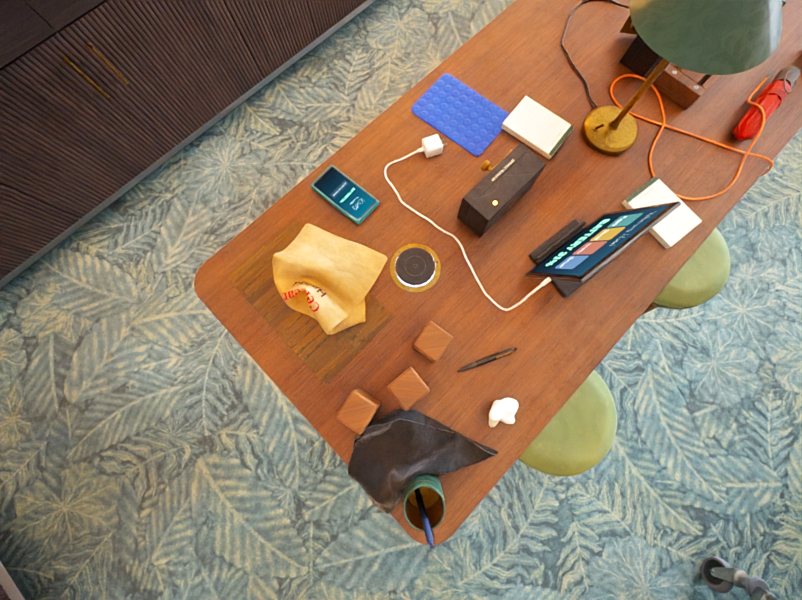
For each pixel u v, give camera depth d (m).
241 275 0.751
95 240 1.734
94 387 1.572
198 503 1.463
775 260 1.704
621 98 0.856
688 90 0.814
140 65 1.393
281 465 1.496
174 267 1.701
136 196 1.789
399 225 0.780
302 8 1.710
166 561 1.415
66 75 1.250
